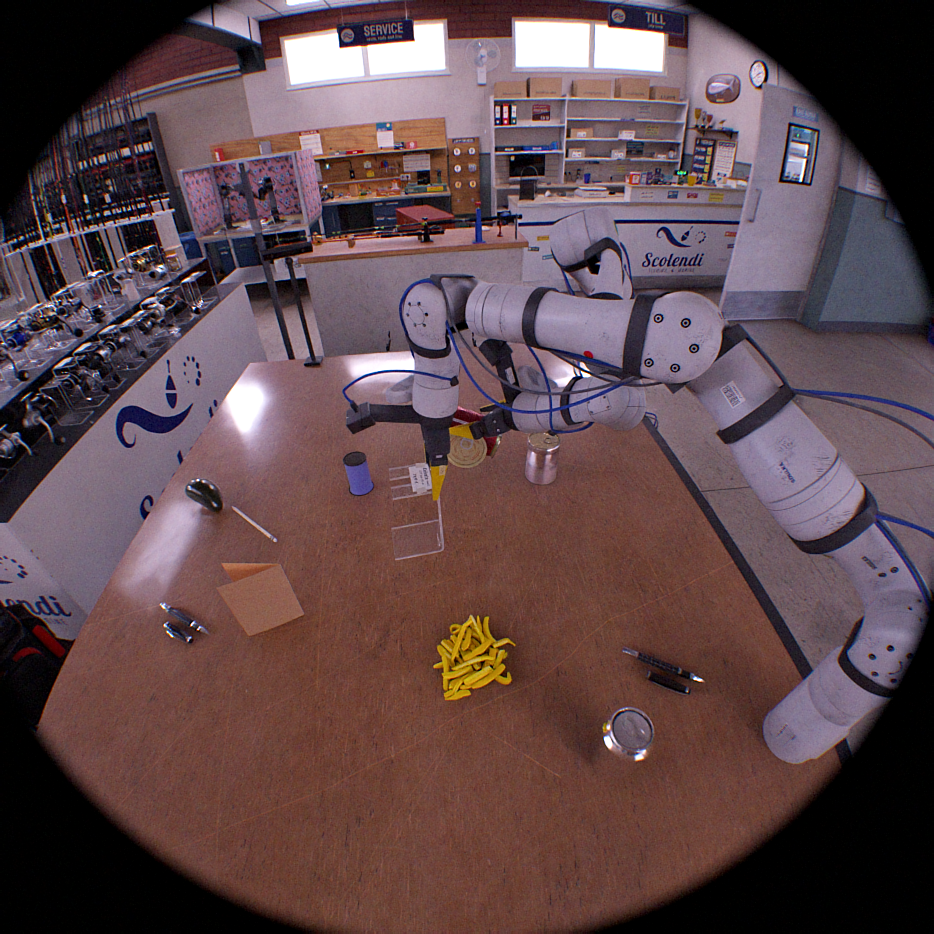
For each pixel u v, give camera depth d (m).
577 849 0.491
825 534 0.395
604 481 1.039
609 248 0.673
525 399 0.734
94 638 0.754
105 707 0.649
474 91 5.207
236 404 1.427
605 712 0.631
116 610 0.806
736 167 4.515
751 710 0.606
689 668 0.672
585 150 5.659
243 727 0.634
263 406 1.406
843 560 0.422
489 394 1.389
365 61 4.950
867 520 0.374
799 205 3.320
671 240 4.459
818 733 0.474
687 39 4.755
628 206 4.246
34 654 1.042
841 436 2.500
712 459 2.404
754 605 0.750
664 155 5.527
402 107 5.287
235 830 0.517
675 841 0.482
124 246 3.756
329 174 5.718
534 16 4.670
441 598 0.810
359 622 0.778
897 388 2.927
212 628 0.775
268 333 4.260
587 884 0.456
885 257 3.302
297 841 0.510
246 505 1.037
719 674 0.658
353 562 0.887
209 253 5.632
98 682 0.684
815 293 3.694
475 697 0.664
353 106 5.245
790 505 0.407
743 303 3.859
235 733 0.626
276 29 4.600
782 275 3.708
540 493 1.018
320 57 4.911
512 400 0.770
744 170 4.391
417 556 0.891
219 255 5.704
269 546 0.931
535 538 0.912
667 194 4.157
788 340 3.613
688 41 4.763
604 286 0.661
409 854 0.499
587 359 0.528
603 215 0.685
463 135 5.527
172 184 5.574
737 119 4.303
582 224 0.697
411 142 5.412
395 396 0.706
